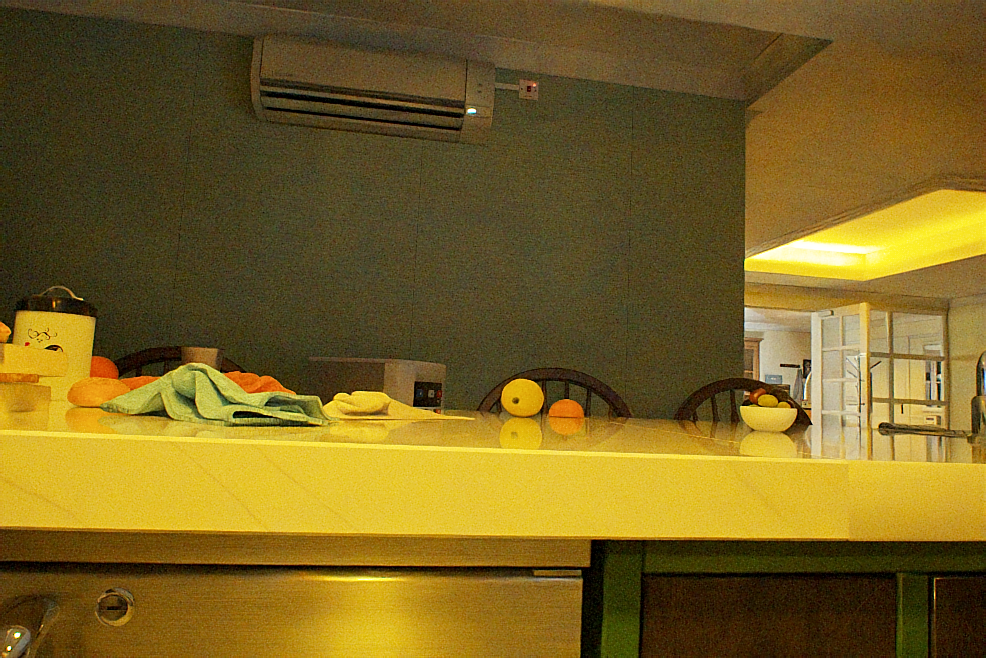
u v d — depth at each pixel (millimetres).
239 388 669
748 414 1073
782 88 2693
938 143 3154
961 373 7290
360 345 2524
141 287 2410
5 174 2366
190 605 483
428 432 650
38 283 2352
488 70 2483
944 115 2852
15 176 2371
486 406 1730
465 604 516
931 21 1863
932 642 583
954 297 7322
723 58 2721
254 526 467
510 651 518
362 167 2590
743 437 845
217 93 2522
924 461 574
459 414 1169
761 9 1856
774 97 2777
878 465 555
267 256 2497
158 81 2489
